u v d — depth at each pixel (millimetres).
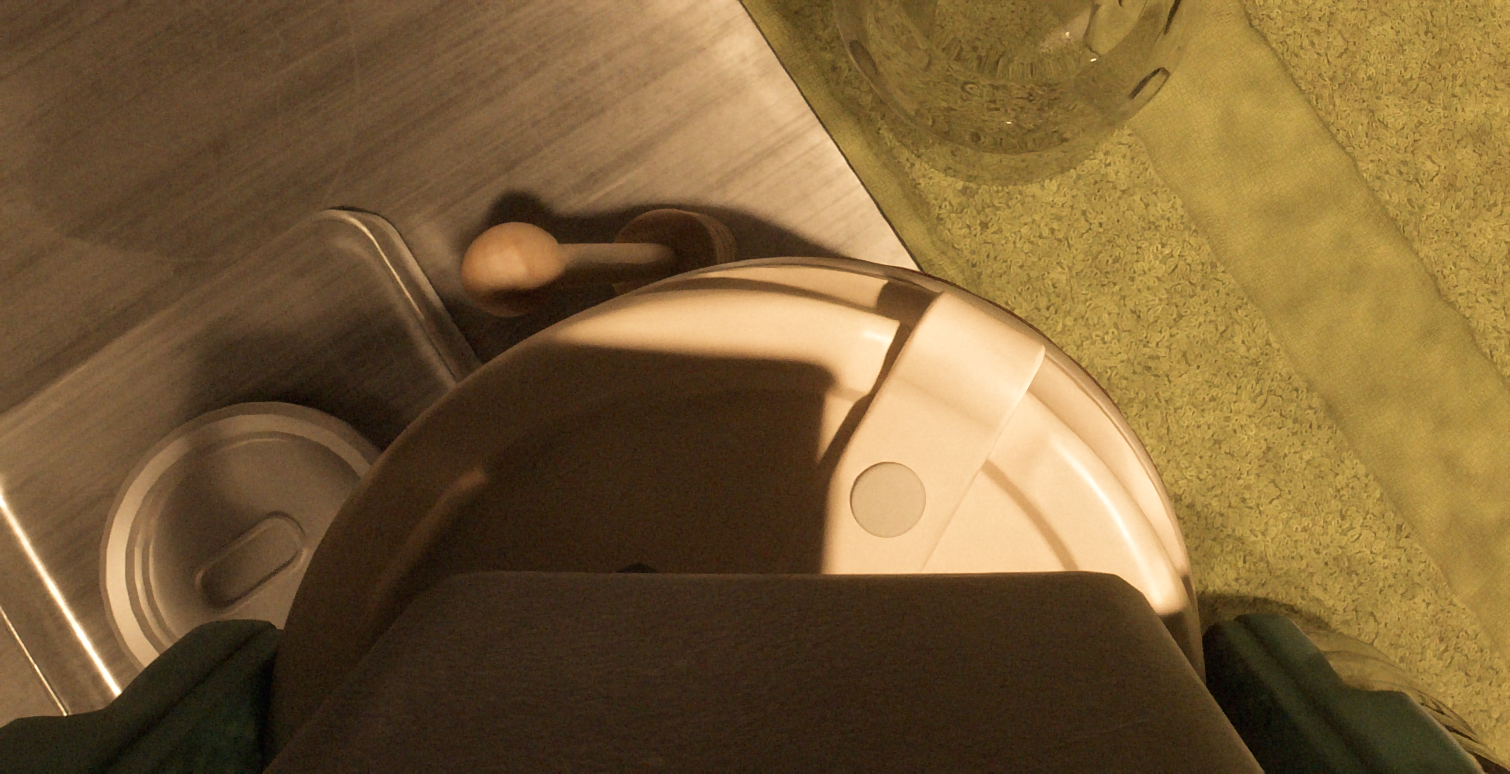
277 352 221
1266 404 272
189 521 208
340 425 216
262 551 211
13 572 197
